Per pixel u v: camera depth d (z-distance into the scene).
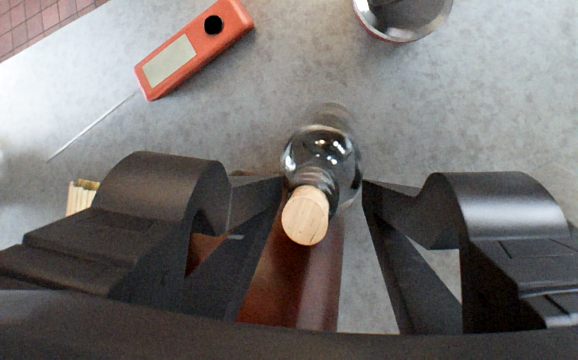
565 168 0.142
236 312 0.058
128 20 0.221
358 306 0.148
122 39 0.218
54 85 0.223
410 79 0.170
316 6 0.192
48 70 0.227
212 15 0.185
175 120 0.195
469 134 0.157
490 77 0.161
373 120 0.169
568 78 0.152
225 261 0.066
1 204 0.209
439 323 0.051
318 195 0.080
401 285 0.060
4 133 0.224
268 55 0.191
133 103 0.204
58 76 0.224
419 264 0.066
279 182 0.100
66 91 0.219
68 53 0.226
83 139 0.206
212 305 0.054
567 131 0.146
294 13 0.194
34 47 0.236
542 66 0.156
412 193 0.065
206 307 0.054
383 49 0.177
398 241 0.074
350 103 0.174
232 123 0.186
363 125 0.170
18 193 0.208
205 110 0.192
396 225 0.066
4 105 0.230
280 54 0.190
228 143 0.184
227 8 0.186
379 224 0.080
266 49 0.193
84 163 0.202
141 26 0.217
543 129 0.149
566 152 0.144
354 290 0.150
